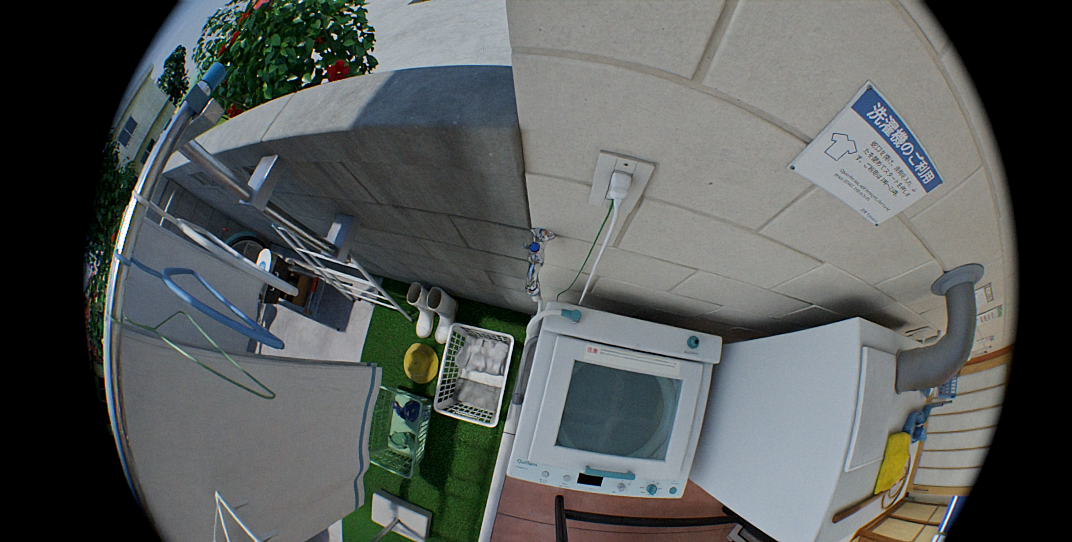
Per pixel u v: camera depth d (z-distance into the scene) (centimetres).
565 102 26.1
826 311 56.2
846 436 28.6
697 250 49.3
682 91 20.8
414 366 157.2
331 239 71.1
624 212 44.2
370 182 51.1
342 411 81.3
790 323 74.6
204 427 23.0
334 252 70.0
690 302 79.9
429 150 35.9
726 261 49.8
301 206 73.3
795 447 41.5
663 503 141.7
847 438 28.2
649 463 70.6
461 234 71.6
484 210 54.8
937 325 30.6
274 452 45.6
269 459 42.9
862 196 20.0
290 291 21.0
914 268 23.2
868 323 33.8
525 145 34.2
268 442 44.0
